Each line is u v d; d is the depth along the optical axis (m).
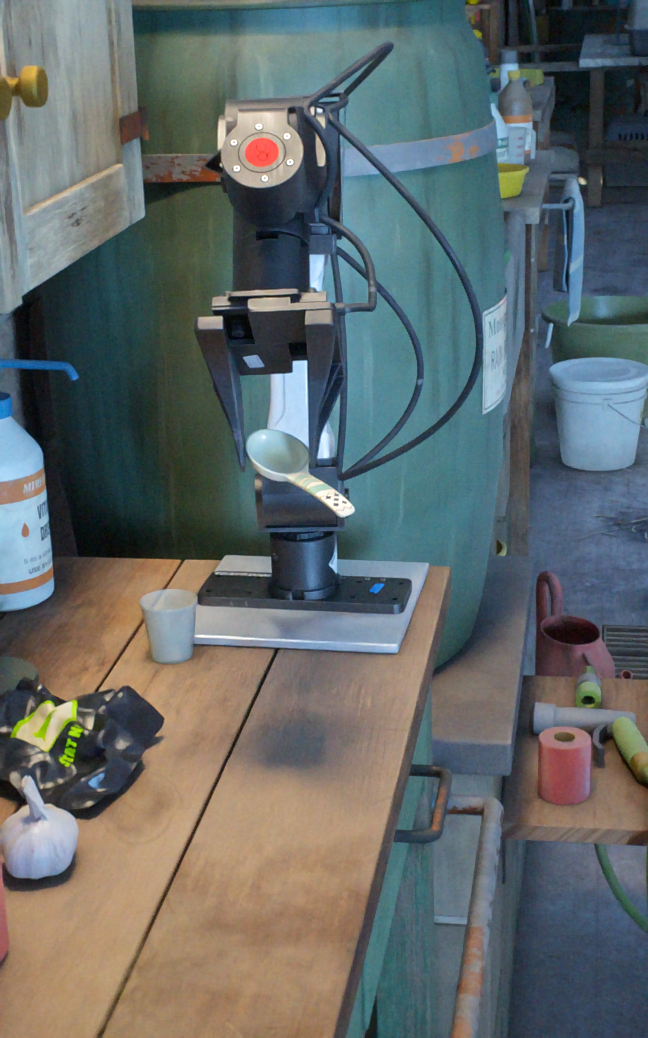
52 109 1.397
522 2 13.099
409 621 1.611
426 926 1.817
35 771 1.318
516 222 3.706
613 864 2.864
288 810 1.279
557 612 3.300
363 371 1.832
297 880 1.185
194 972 1.085
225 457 1.851
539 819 2.014
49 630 1.624
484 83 1.922
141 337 1.839
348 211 1.782
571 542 4.338
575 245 4.085
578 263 4.118
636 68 9.144
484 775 1.918
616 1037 2.423
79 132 1.469
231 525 1.877
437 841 1.954
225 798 1.299
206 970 1.086
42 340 2.219
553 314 5.477
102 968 1.093
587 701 2.293
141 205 1.644
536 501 4.650
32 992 1.070
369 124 1.773
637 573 4.120
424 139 1.812
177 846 1.235
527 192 4.098
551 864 2.870
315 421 1.235
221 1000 1.055
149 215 1.796
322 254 1.527
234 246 1.261
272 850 1.224
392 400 1.857
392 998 1.853
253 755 1.365
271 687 1.486
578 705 2.278
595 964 2.593
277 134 1.198
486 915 1.601
